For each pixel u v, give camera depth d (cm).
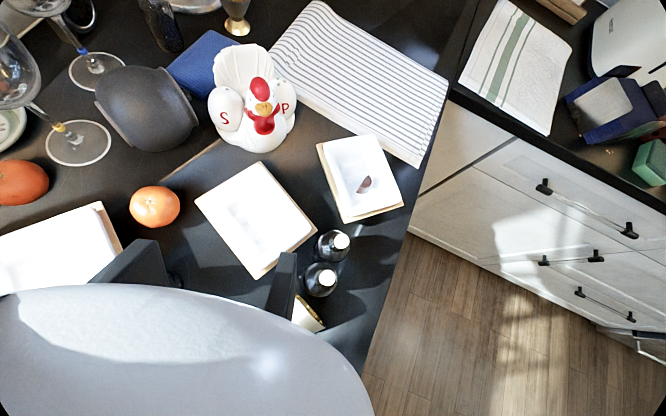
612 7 67.2
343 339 33.9
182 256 32.5
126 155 34.6
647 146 58.9
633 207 64.7
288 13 48.9
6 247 25.5
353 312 35.2
